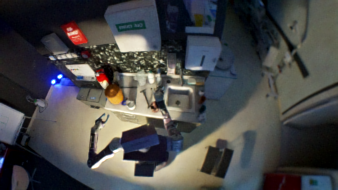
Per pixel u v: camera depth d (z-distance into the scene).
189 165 1.337
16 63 2.762
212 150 1.120
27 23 1.325
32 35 1.538
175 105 1.283
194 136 1.494
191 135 1.528
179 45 0.904
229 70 1.009
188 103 1.205
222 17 0.467
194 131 1.527
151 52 1.134
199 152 1.339
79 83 2.596
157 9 0.720
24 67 2.956
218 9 0.444
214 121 1.389
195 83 1.125
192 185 1.152
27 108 3.381
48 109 3.459
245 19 1.159
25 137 3.193
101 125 1.171
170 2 0.621
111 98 1.396
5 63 2.531
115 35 0.944
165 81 1.336
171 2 0.618
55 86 3.790
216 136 1.275
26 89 3.154
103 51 1.405
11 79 2.702
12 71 2.701
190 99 1.156
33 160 2.852
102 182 1.873
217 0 0.397
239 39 1.423
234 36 1.533
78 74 2.187
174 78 1.290
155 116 1.227
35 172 2.638
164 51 1.049
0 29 2.286
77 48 1.517
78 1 0.892
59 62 2.027
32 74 3.174
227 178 0.822
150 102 1.325
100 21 1.027
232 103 1.276
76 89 3.266
